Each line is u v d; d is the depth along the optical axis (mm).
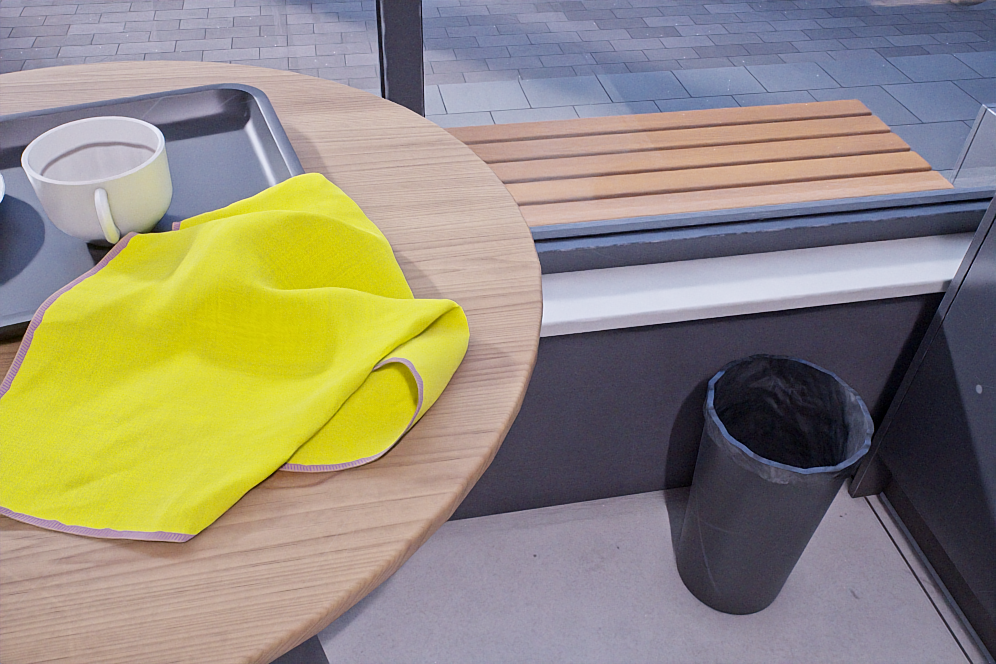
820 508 1333
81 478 438
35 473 442
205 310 499
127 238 546
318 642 982
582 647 1499
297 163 632
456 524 1684
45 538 415
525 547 1649
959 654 1510
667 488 1762
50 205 545
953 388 1424
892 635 1534
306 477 447
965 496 1423
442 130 726
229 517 427
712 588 1522
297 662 881
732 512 1366
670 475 1733
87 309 503
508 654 1485
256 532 421
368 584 406
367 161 685
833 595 1591
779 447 1523
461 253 597
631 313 1361
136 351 502
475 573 1603
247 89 718
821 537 1687
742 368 1416
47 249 581
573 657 1485
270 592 396
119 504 428
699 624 1539
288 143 653
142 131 591
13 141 674
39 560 405
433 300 518
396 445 465
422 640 1500
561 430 1570
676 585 1597
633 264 1448
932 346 1464
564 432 1576
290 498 437
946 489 1468
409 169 678
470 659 1477
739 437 1526
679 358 1502
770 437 1518
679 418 1615
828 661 1493
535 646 1498
